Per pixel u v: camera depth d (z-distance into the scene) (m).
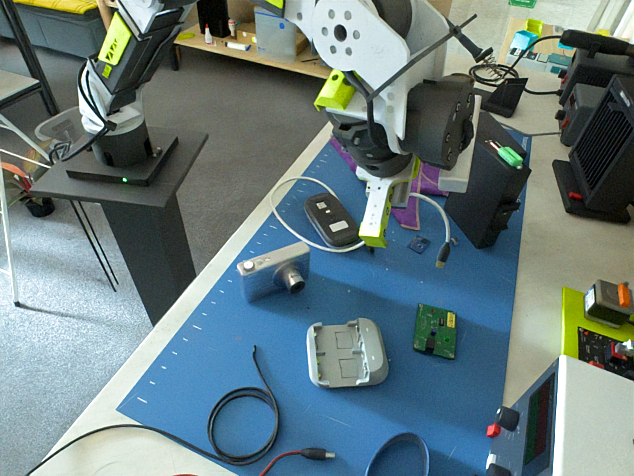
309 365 0.471
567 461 0.271
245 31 2.897
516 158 0.533
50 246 1.783
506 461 0.357
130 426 0.420
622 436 0.284
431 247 0.625
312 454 0.403
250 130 2.529
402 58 0.284
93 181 0.685
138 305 1.592
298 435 0.423
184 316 0.520
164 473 0.395
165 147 0.739
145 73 0.576
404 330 0.519
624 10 2.310
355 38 0.297
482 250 0.626
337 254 0.605
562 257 0.626
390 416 0.442
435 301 0.553
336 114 0.354
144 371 0.466
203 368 0.470
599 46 0.907
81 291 1.625
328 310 0.534
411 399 0.456
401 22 0.312
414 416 0.443
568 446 0.278
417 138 0.320
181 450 0.410
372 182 0.429
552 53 1.266
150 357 0.478
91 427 0.421
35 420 1.276
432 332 0.502
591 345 0.499
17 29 2.169
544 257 0.624
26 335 1.478
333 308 0.537
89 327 1.514
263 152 2.368
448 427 0.437
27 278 1.656
